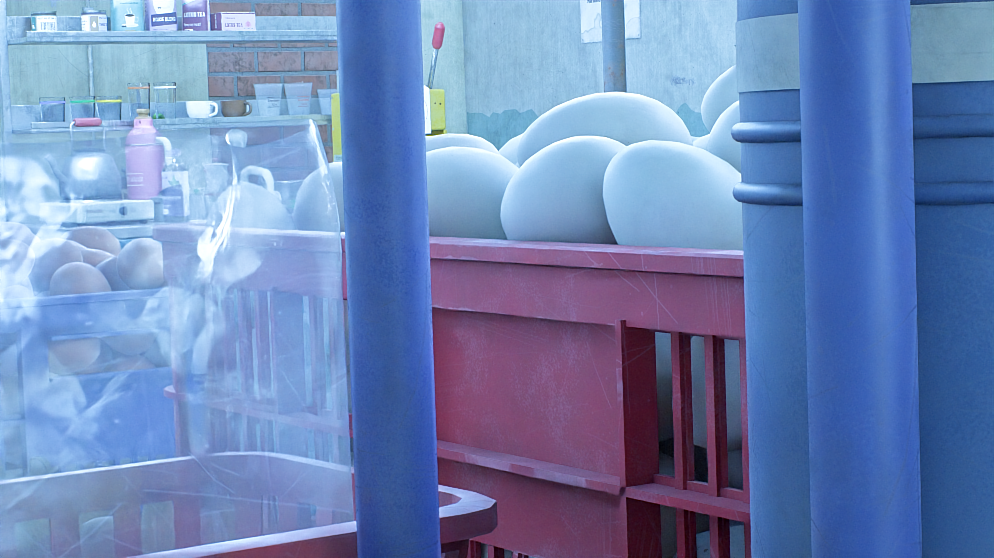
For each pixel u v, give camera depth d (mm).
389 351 523
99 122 6069
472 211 776
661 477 656
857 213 385
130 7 6308
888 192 385
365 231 522
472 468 750
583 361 687
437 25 6536
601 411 680
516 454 725
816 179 388
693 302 623
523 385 718
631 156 676
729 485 693
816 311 391
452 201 774
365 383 526
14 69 7235
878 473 388
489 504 588
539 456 713
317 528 557
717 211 655
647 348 657
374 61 519
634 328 654
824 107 386
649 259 633
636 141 746
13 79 7235
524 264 697
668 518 685
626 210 668
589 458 688
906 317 389
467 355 748
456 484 760
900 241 387
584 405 688
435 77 8173
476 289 725
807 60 389
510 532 731
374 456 526
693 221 655
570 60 7660
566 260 670
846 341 387
